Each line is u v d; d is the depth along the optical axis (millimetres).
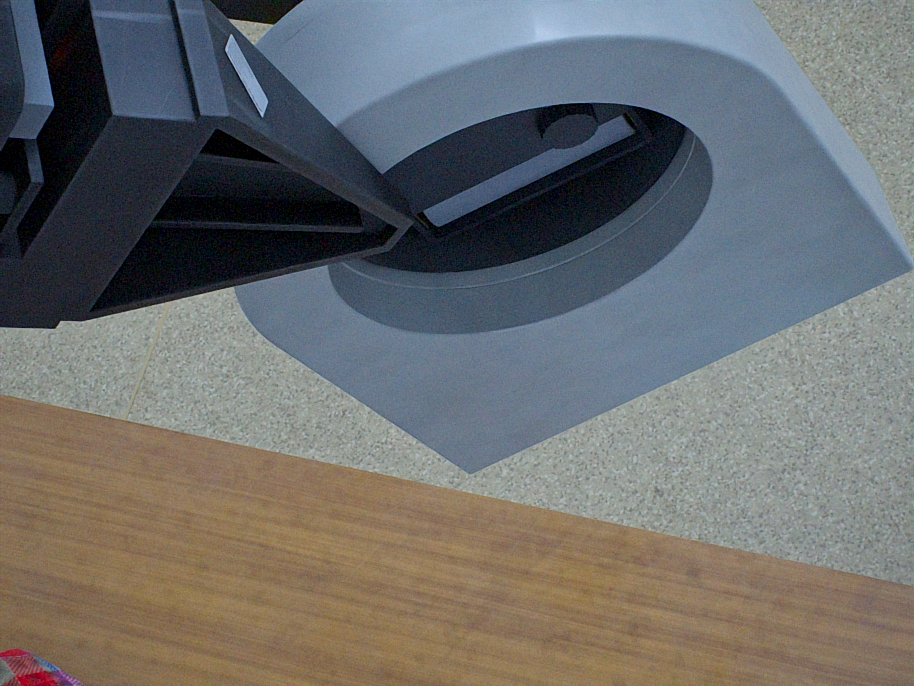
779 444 1651
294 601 801
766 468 1644
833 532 1612
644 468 1664
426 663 780
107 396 1783
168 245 404
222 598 807
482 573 791
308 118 385
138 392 1779
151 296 396
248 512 820
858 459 1633
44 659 810
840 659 752
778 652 757
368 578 799
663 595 774
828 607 761
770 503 1631
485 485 1683
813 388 1666
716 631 765
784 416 1660
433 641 783
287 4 446
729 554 776
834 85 1779
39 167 352
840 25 1804
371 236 431
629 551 784
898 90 1766
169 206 399
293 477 823
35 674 787
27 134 336
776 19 1818
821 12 1813
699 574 775
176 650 801
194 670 796
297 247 420
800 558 1608
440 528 802
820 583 765
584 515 1656
